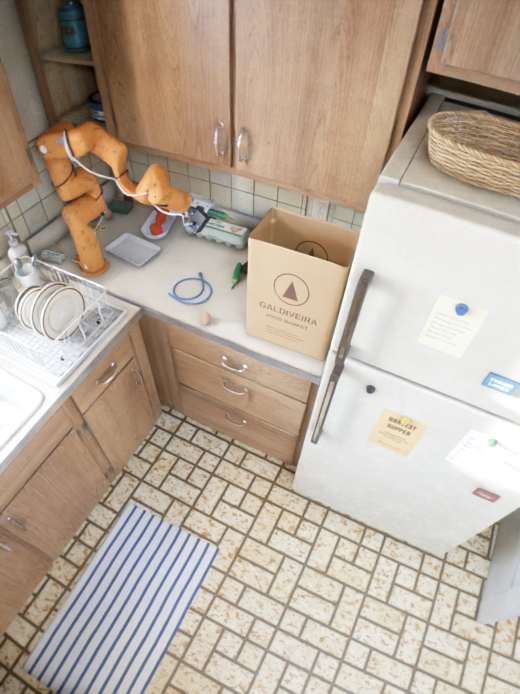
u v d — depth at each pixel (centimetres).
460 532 159.1
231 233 185.1
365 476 160.9
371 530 203.2
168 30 113.0
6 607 155.2
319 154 121.4
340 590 185.8
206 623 176.0
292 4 95.2
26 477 140.5
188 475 218.6
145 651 167.7
